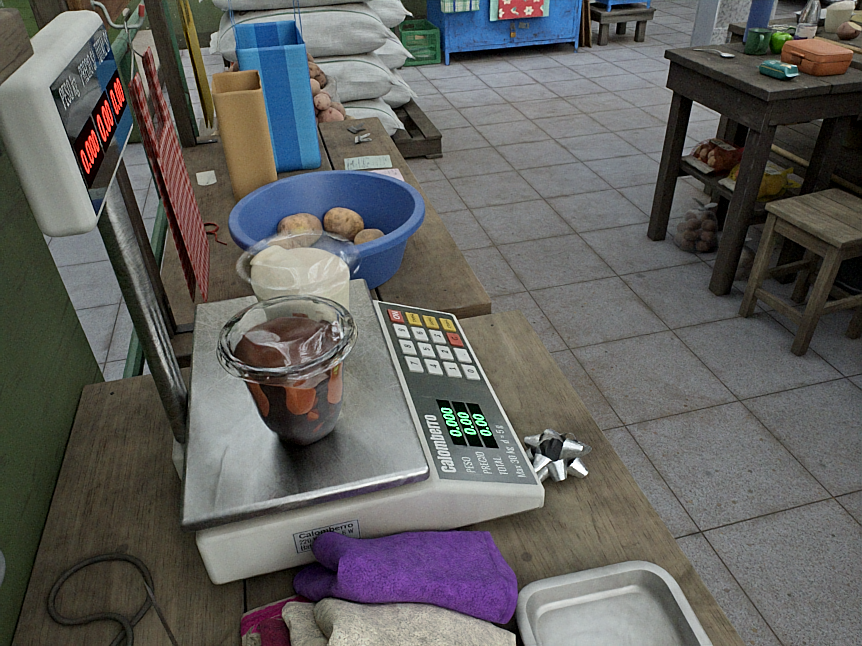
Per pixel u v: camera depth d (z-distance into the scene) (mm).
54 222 418
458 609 530
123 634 562
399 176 1600
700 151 2642
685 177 3480
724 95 2260
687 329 2358
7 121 379
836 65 2132
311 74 2736
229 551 561
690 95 2441
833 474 1790
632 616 568
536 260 2798
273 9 3166
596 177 3513
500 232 3019
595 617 569
